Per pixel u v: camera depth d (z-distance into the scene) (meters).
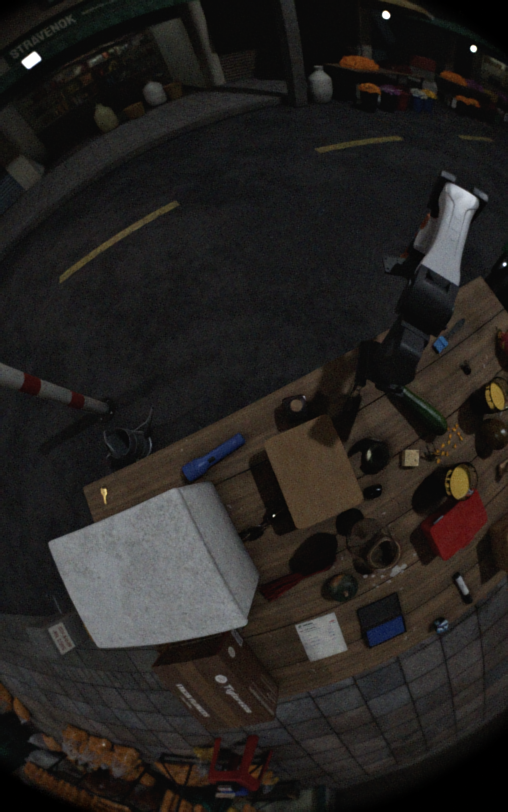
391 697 0.705
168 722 0.928
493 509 0.423
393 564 0.436
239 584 0.411
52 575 1.445
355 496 0.466
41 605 1.394
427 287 0.279
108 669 1.150
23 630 1.354
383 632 0.408
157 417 1.558
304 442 0.518
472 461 0.479
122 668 1.142
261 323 1.559
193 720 0.917
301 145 2.008
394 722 0.576
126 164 2.657
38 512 1.600
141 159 2.596
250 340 1.547
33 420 1.816
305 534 0.546
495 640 0.589
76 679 1.145
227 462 0.631
